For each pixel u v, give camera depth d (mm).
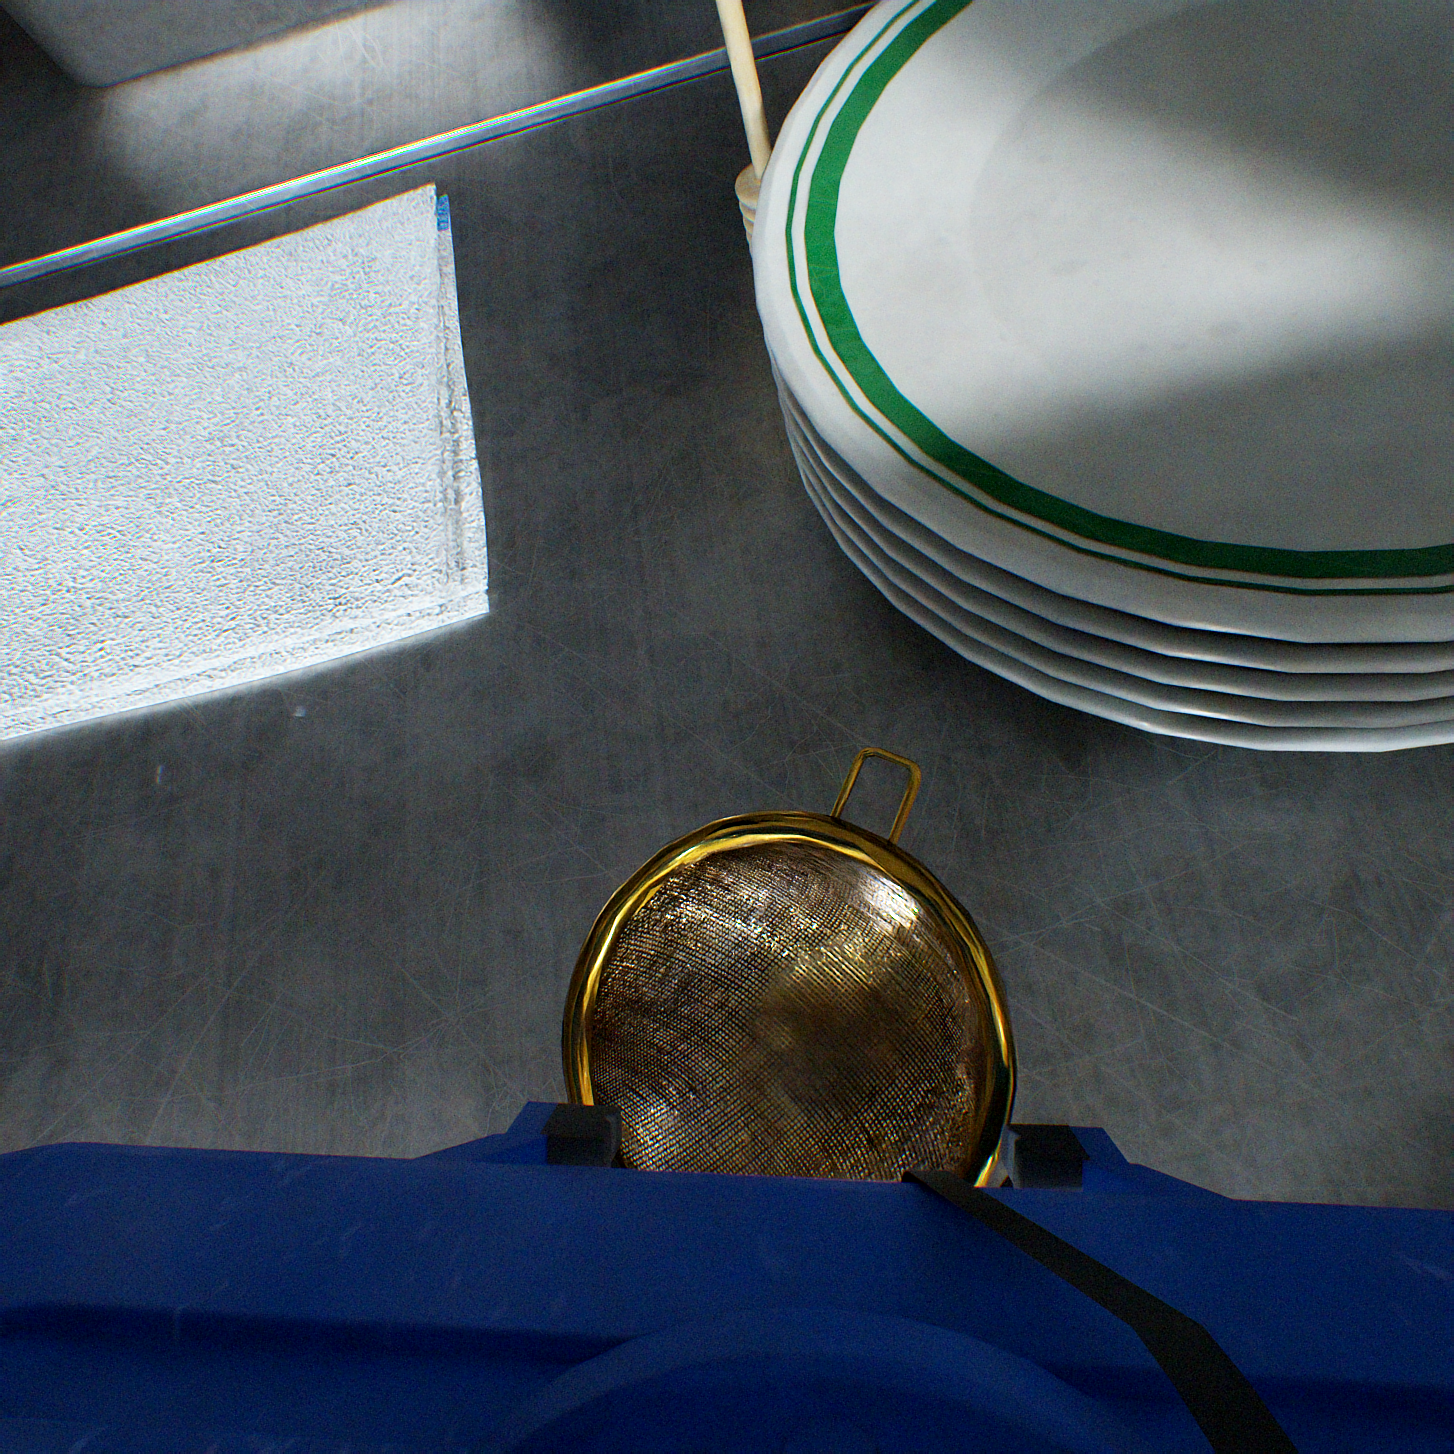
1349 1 299
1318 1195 227
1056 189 292
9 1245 113
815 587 316
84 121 513
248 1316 101
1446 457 232
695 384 360
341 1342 101
